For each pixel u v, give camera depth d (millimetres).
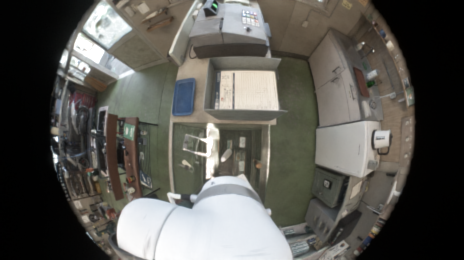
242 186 104
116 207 1358
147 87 1599
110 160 761
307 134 1306
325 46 871
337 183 732
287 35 1045
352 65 573
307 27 817
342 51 619
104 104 1751
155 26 755
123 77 1747
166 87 1553
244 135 966
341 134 773
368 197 356
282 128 1346
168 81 1565
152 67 1653
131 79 1690
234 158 919
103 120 1937
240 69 383
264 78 371
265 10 744
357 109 579
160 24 752
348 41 607
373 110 499
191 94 521
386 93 305
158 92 1558
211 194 87
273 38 1150
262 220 55
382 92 367
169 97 1524
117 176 813
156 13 604
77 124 745
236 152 924
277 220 1171
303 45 1142
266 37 436
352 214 413
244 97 368
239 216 56
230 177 150
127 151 1013
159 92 1556
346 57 592
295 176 1250
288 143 1316
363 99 529
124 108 1612
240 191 92
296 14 691
